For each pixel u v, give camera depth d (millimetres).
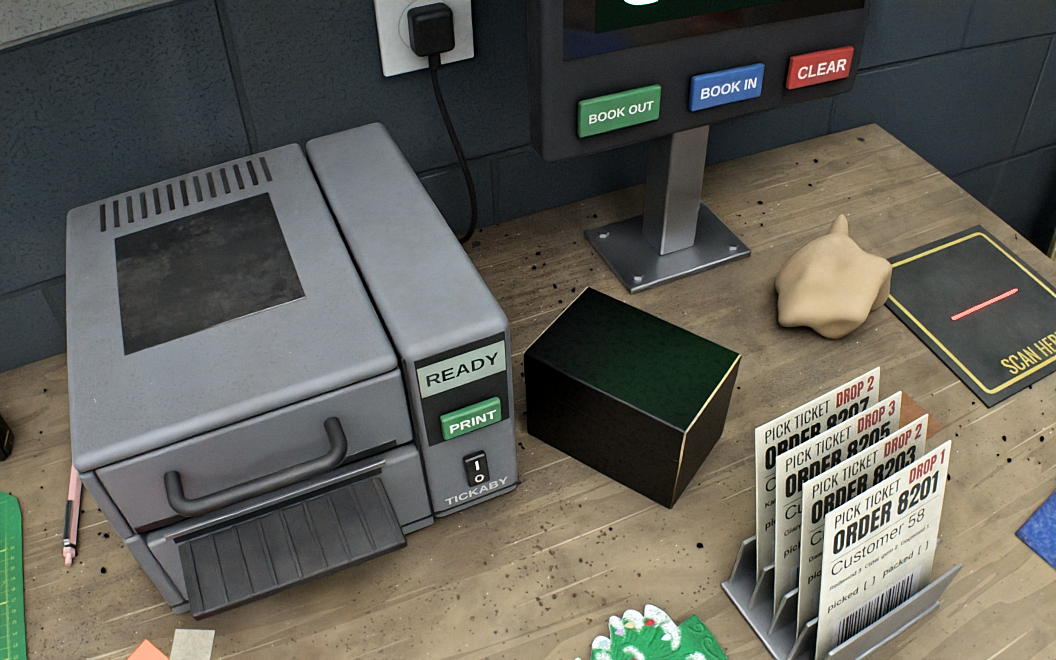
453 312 500
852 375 702
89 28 574
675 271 796
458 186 824
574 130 625
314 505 515
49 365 726
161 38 605
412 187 598
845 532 448
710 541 587
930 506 483
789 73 669
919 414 666
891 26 929
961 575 552
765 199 895
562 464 642
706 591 557
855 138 991
